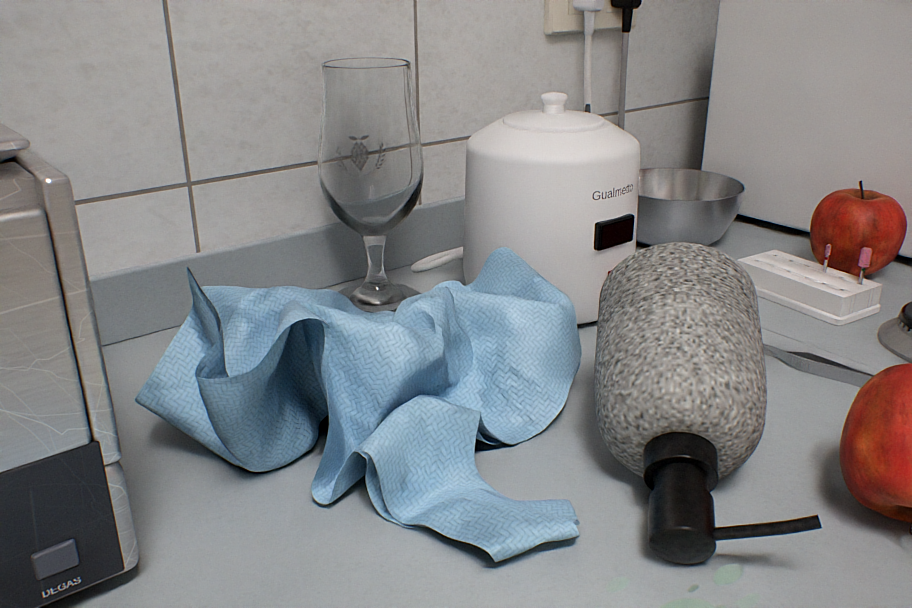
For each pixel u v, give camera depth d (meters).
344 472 0.401
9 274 0.290
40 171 0.297
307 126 0.640
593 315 0.598
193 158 0.592
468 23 0.703
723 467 0.399
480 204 0.587
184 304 0.610
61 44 0.518
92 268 0.571
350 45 0.641
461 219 0.751
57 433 0.317
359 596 0.354
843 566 0.370
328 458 0.408
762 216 0.815
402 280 0.698
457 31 0.699
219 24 0.575
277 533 0.393
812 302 0.623
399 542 0.387
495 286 0.547
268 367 0.371
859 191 0.689
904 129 0.691
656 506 0.368
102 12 0.527
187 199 0.598
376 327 0.431
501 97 0.750
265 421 0.408
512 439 0.464
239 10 0.580
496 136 0.579
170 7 0.552
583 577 0.364
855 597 0.352
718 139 0.832
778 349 0.553
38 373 0.306
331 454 0.409
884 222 0.654
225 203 0.617
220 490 0.425
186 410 0.430
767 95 0.779
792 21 0.743
